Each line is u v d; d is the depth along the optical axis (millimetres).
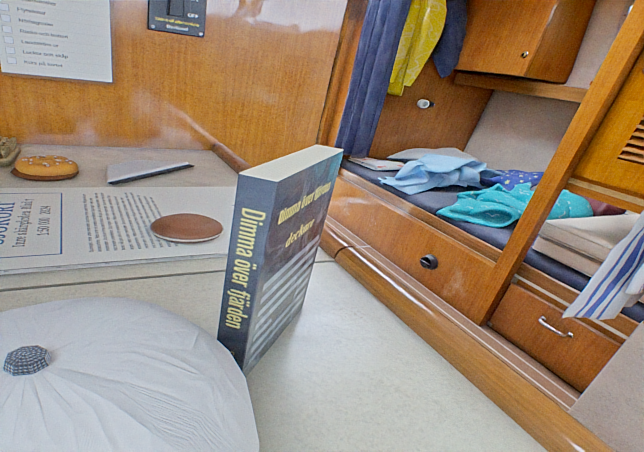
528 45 2064
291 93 886
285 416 258
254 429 192
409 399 285
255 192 207
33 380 143
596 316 876
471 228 1723
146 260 413
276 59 835
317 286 412
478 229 1699
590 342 1292
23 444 124
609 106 1213
